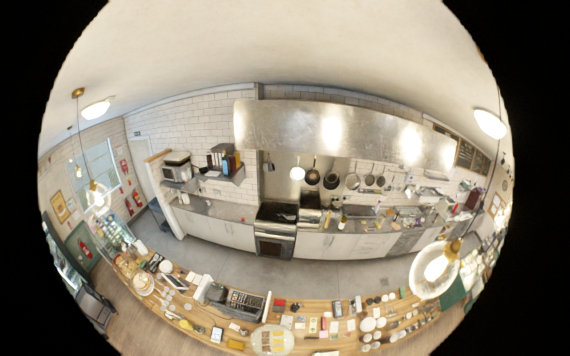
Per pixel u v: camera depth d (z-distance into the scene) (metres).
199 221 2.277
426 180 1.854
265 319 0.822
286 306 0.975
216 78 1.158
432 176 1.584
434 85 0.374
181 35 0.279
